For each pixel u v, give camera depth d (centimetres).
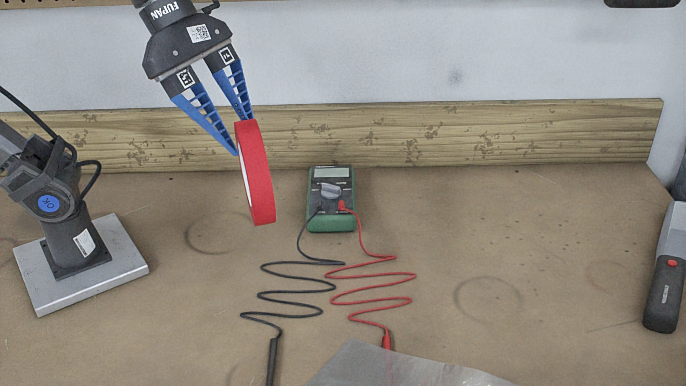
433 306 82.9
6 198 105.1
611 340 77.4
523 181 106.7
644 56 101.5
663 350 75.9
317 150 108.6
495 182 106.6
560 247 92.3
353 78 103.2
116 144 107.4
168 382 73.4
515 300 83.5
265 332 79.6
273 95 104.8
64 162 83.1
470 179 107.4
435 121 105.7
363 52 100.7
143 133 106.3
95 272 87.0
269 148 108.3
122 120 104.8
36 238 96.1
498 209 100.3
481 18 97.7
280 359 76.0
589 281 86.2
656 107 104.6
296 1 95.8
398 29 98.5
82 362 75.9
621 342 77.1
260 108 104.2
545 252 91.4
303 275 88.3
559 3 96.4
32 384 73.2
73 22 97.1
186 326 80.7
